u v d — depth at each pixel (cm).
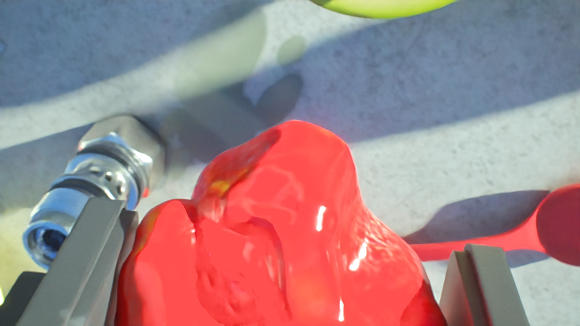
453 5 28.1
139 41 31.9
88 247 11.5
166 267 11.3
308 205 11.4
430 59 29.3
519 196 31.4
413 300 12.2
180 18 30.9
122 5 31.2
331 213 11.5
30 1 32.1
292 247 11.2
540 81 28.8
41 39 32.9
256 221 11.5
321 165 11.8
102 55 32.6
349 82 30.6
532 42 28.1
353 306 11.7
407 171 32.0
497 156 30.7
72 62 33.1
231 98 32.0
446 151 31.1
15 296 11.6
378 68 30.0
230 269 12.1
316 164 11.8
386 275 12.4
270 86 31.5
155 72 32.4
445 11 28.3
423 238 33.5
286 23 30.0
